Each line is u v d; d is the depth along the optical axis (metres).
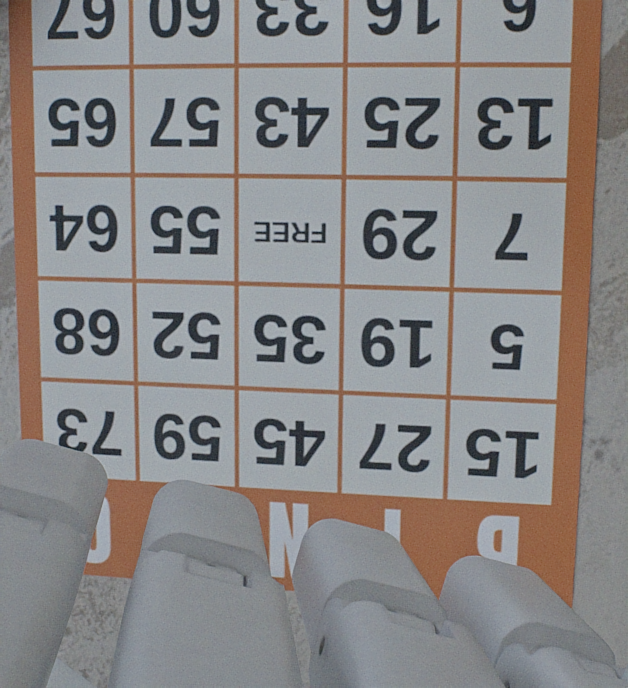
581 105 0.219
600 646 0.121
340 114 0.228
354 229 0.231
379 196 0.229
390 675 0.091
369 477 0.240
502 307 0.229
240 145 0.232
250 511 0.136
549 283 0.226
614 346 0.227
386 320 0.233
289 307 0.236
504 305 0.229
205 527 0.120
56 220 0.242
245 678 0.082
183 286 0.240
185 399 0.244
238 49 0.229
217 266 0.238
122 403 0.246
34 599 0.085
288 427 0.241
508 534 0.236
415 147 0.226
